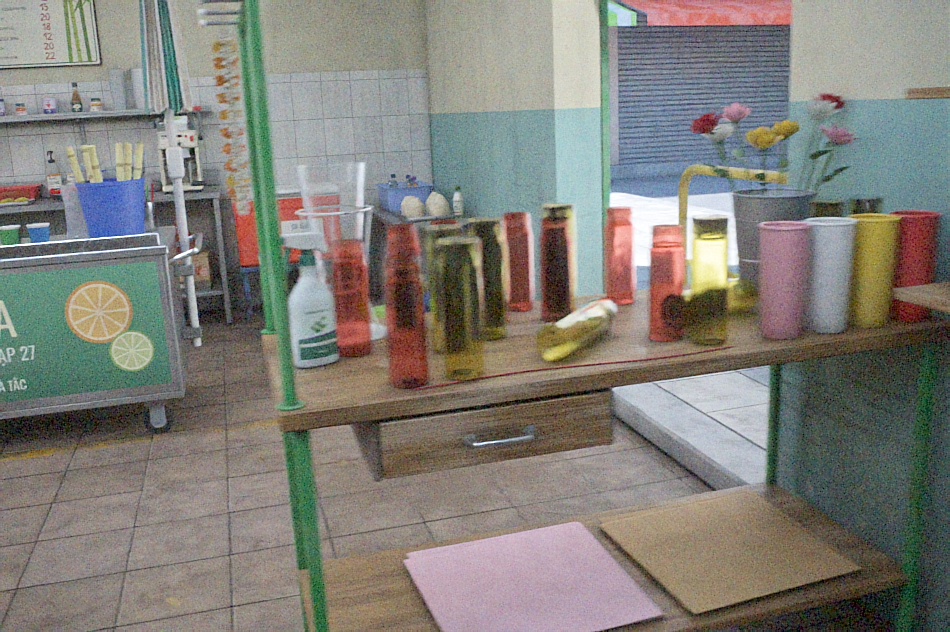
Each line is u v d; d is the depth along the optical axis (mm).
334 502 2916
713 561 1979
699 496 2339
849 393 2160
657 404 3424
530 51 4069
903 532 2021
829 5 2071
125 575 2494
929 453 1917
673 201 11186
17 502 3009
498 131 4667
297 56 5788
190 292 3779
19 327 3314
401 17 5923
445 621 1796
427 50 5996
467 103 5183
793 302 1663
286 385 1407
